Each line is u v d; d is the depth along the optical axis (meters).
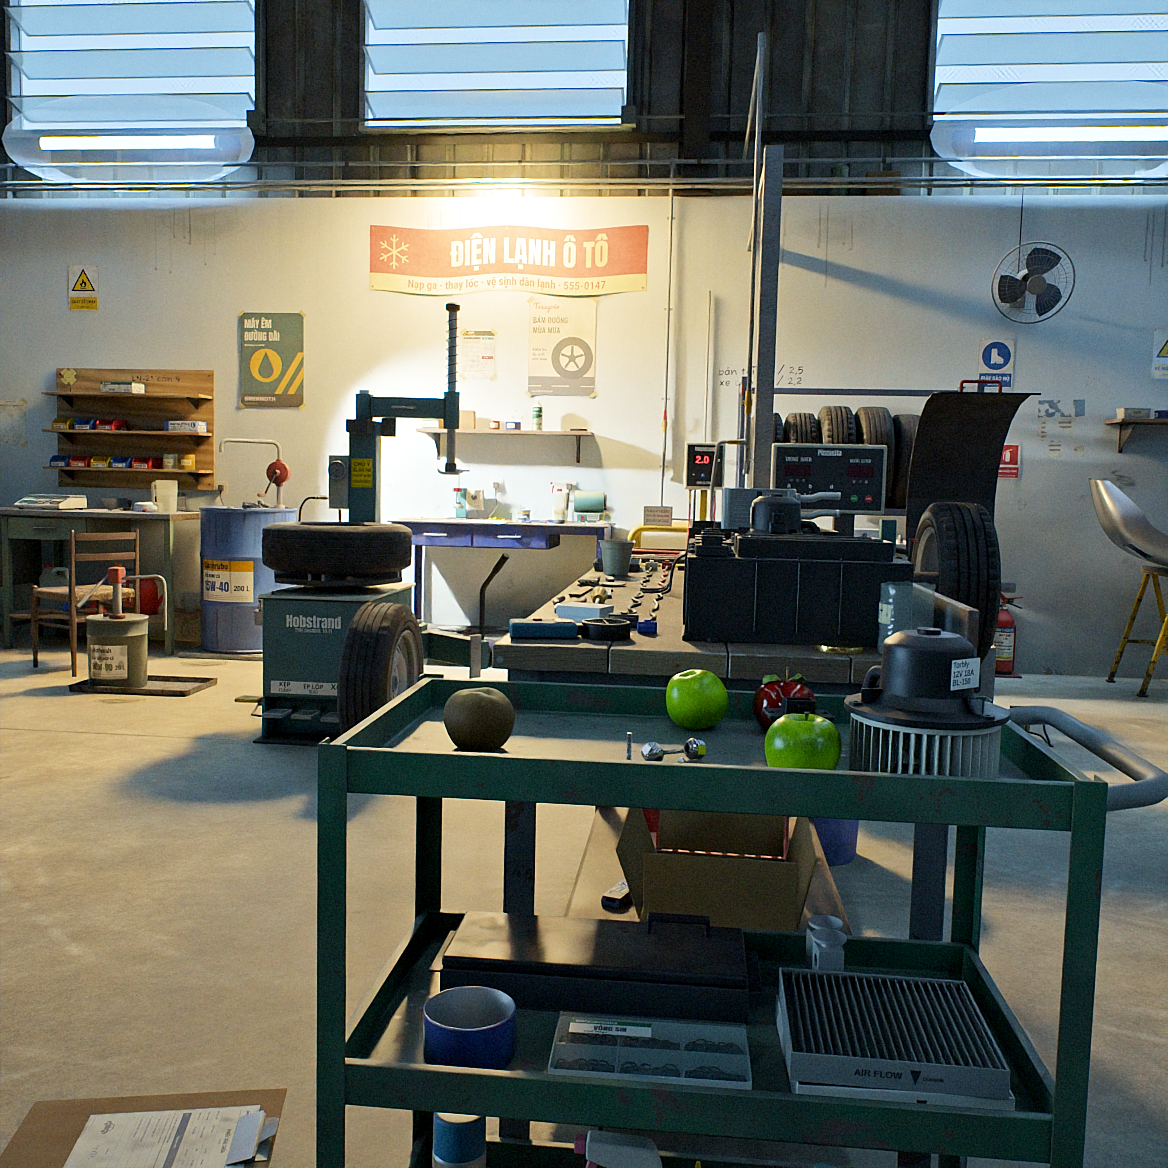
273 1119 1.389
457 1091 1.093
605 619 1.622
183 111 6.761
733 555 1.574
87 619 5.447
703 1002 1.283
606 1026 1.204
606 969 1.292
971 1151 1.044
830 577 1.551
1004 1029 1.239
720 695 1.354
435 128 6.917
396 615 4.050
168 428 6.961
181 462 6.984
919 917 1.487
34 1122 1.372
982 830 1.405
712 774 1.040
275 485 6.775
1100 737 1.191
